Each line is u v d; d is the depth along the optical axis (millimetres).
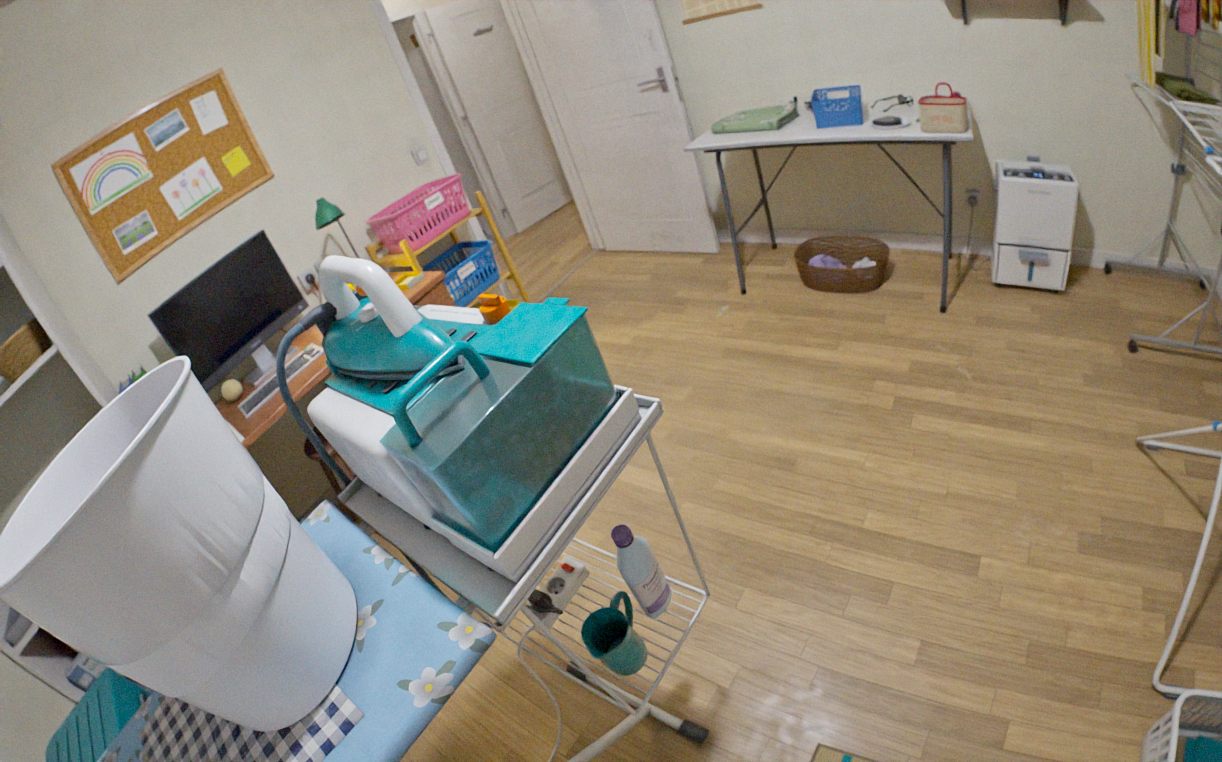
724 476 1619
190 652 280
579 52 2434
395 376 537
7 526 250
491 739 1121
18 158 856
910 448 1447
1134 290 1536
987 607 988
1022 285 1826
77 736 556
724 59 2209
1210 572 712
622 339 2447
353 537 577
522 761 1056
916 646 995
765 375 1935
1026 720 744
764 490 1524
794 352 1986
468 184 4242
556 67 2585
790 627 1158
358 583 513
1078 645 803
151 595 252
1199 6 614
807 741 919
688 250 2956
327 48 1719
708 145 1957
